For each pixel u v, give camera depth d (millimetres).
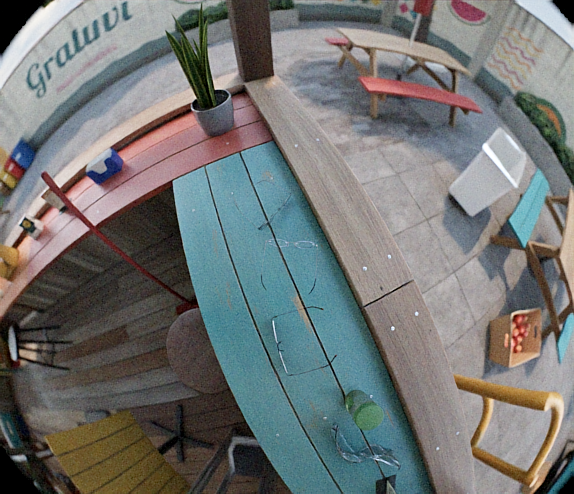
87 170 572
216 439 1120
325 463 390
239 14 448
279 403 451
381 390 459
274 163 665
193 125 741
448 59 1602
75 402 1029
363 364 483
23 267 531
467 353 1307
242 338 503
